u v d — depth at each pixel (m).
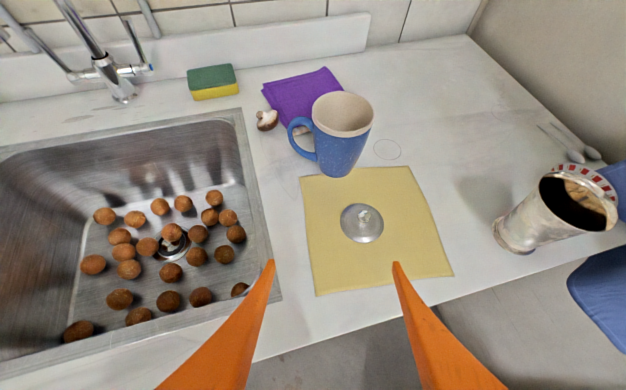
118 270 0.513
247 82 0.565
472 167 0.457
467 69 0.607
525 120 0.522
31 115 0.499
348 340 1.097
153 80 0.555
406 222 0.398
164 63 0.533
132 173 0.559
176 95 0.538
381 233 0.383
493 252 0.378
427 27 0.644
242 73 0.580
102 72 0.470
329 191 0.424
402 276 0.138
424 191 0.429
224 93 0.532
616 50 0.438
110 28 0.476
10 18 0.419
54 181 0.518
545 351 0.695
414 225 0.396
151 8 0.468
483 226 0.399
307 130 0.484
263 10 0.518
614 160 0.472
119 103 0.522
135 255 0.568
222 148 0.569
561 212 0.349
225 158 0.595
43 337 0.446
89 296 0.523
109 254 0.568
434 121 0.515
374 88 0.563
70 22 0.407
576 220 0.332
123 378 0.292
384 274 0.356
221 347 0.104
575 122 0.516
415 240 0.383
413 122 0.512
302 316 0.328
